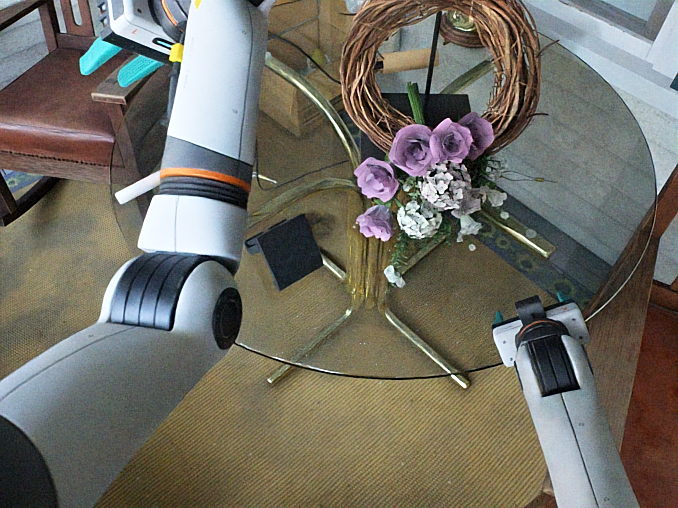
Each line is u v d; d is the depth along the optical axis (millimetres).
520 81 907
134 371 325
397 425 1512
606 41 1415
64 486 262
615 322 981
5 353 1645
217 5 440
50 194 2035
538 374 568
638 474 975
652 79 1326
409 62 1243
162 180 438
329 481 1424
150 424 334
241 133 442
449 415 1528
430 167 824
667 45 1284
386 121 983
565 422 533
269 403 1551
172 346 360
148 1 502
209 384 1585
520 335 659
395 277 899
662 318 1169
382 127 1009
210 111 429
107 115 1582
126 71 608
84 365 310
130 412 313
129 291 391
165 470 1441
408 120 987
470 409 1538
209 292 394
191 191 421
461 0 835
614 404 890
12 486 241
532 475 1430
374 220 884
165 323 379
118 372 317
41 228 1937
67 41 1916
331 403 1551
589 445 513
